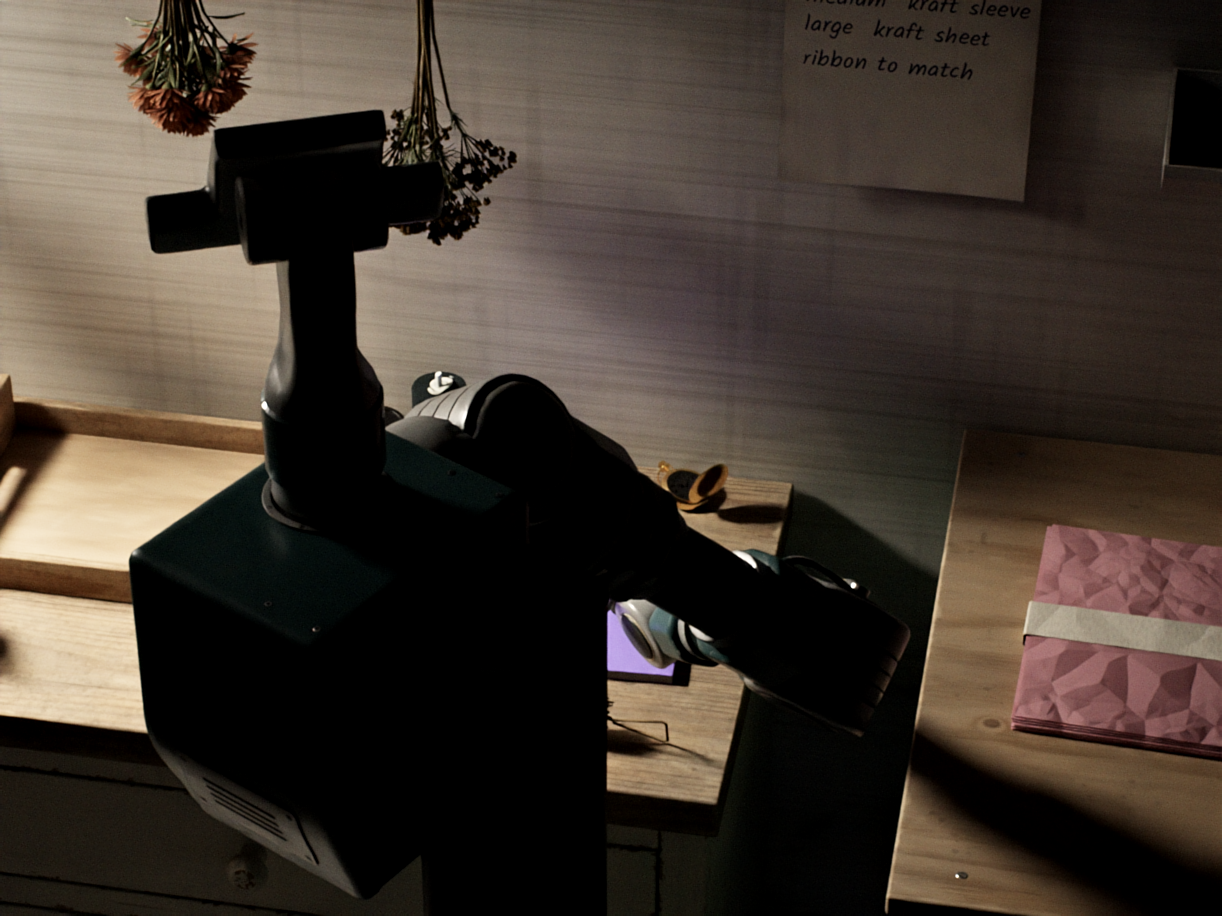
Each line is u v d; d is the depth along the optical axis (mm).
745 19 2691
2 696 2695
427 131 2703
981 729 2536
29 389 3055
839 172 2746
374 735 1941
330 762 1909
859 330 2843
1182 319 2775
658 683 2709
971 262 2782
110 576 2784
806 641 2261
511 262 2871
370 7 2751
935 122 2705
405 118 2807
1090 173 2712
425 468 2006
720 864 2761
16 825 2773
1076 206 2732
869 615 2288
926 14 2651
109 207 2919
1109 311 2784
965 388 2857
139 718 2671
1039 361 2826
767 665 2261
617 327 2889
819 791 3153
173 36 2663
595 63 2741
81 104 2862
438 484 1992
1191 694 2553
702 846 2638
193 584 1912
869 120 2715
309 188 1839
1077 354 2815
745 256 2822
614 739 2650
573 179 2810
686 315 2868
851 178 2747
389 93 2796
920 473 2917
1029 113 2683
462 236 2866
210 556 1931
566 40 2734
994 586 2687
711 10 2692
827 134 2728
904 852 2419
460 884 1982
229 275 2937
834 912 3240
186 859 2758
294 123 1866
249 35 2714
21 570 2800
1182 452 2845
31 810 2760
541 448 2095
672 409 2929
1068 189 2724
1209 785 2482
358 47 2776
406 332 2936
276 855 2735
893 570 2985
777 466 2943
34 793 2747
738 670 2266
